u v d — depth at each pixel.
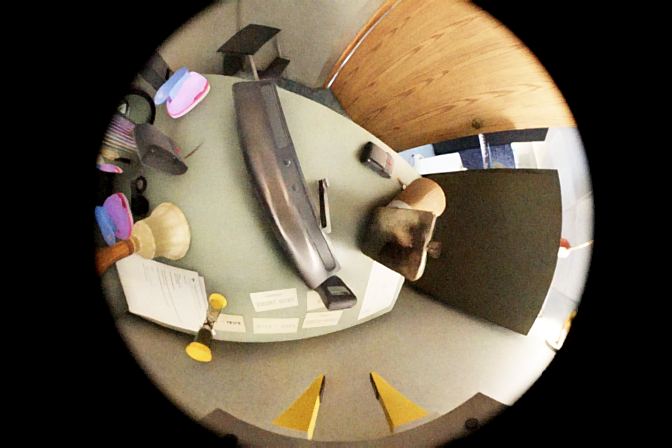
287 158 0.120
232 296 0.128
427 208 0.199
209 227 0.110
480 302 0.264
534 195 0.137
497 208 0.286
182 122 0.060
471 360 0.103
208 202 0.107
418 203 0.199
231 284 0.128
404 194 0.220
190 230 0.095
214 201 0.111
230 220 0.126
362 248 0.231
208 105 0.076
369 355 0.191
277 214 0.105
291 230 0.121
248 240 0.140
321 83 0.735
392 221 0.186
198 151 0.087
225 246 0.124
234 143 0.113
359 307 0.265
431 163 1.305
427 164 1.357
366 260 0.250
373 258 0.201
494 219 0.295
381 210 0.217
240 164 0.123
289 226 0.119
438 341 0.210
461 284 0.365
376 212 0.226
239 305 0.134
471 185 0.397
